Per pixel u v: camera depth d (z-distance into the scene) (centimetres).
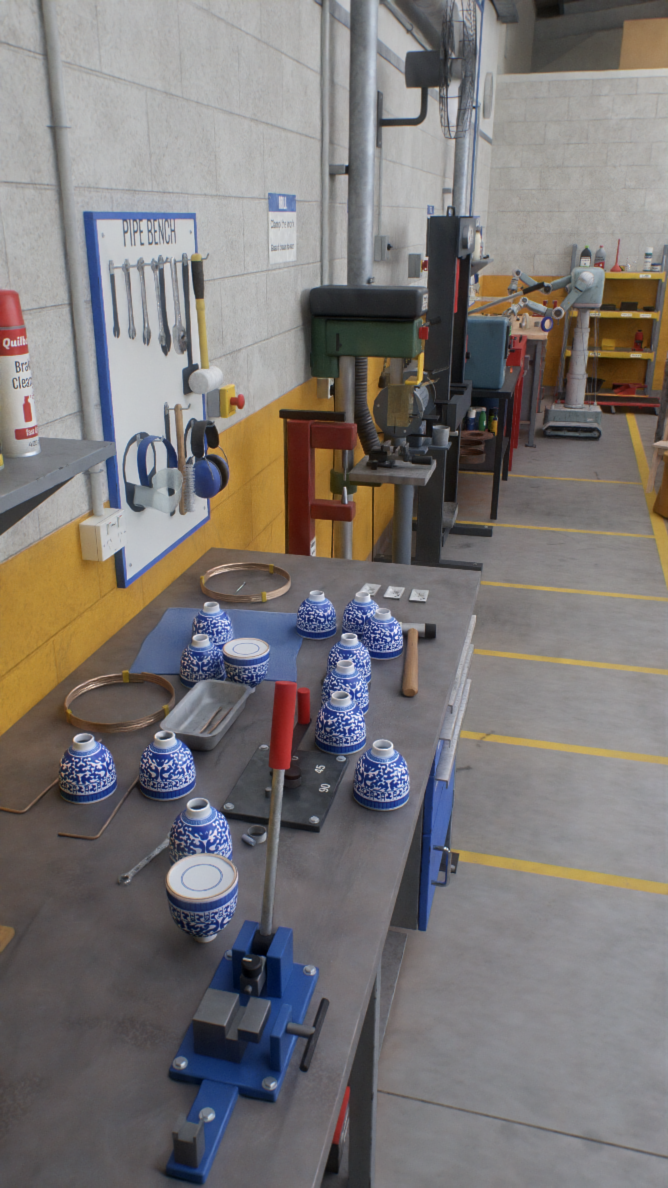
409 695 177.2
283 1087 98.2
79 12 167.3
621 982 229.3
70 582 183.2
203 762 156.2
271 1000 107.1
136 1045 103.1
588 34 1326.4
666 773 315.2
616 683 375.9
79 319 173.4
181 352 210.2
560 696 365.6
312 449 277.1
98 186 179.3
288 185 295.0
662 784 309.1
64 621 182.4
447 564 490.7
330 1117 94.9
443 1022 217.7
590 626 428.3
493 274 956.6
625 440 786.1
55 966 113.9
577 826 287.6
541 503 612.7
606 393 939.1
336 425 270.9
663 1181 182.7
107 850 134.5
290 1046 101.3
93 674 186.2
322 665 190.1
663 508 582.4
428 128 543.0
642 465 706.7
